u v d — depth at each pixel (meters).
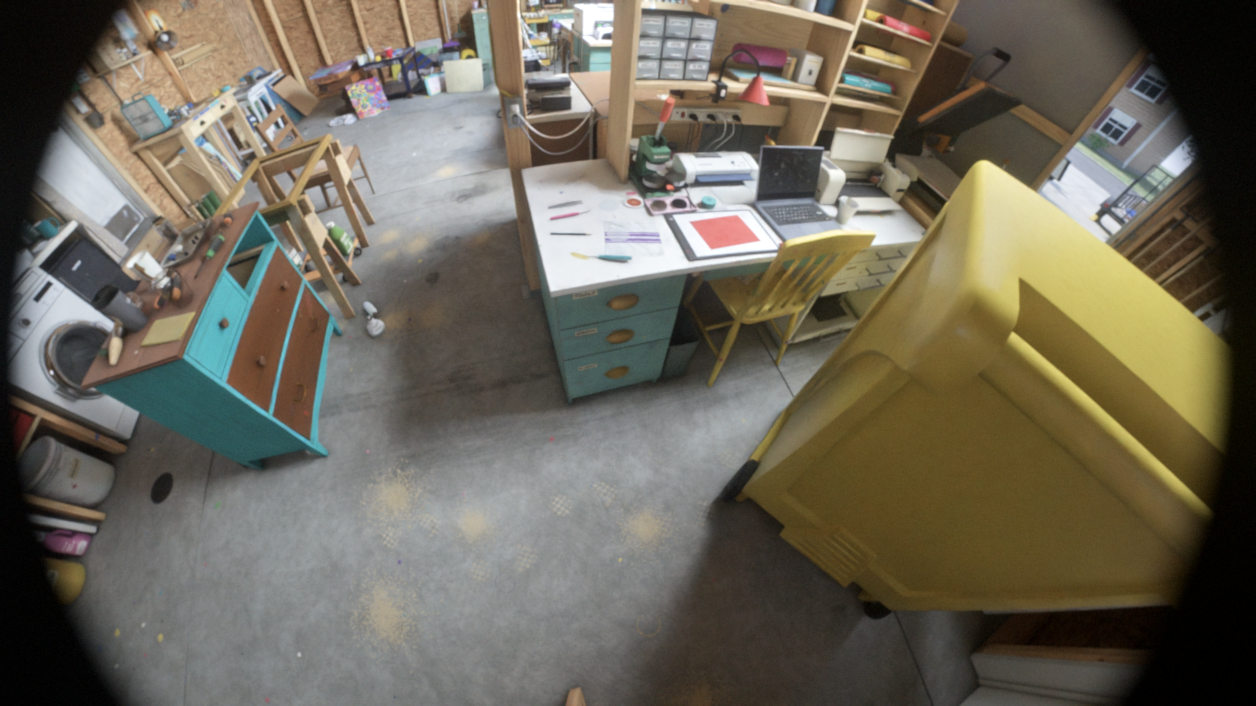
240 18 2.679
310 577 1.114
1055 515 0.427
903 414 0.602
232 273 1.215
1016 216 0.428
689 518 1.394
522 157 1.316
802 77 1.128
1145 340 0.297
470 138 3.059
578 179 1.316
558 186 1.284
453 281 2.013
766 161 1.172
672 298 1.210
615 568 1.276
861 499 0.834
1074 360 0.319
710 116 1.299
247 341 1.001
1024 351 0.305
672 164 1.387
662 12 0.879
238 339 0.955
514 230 2.278
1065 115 1.060
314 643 0.981
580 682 1.038
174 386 0.763
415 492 1.369
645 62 1.080
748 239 1.159
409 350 1.744
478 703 0.963
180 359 0.707
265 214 1.243
